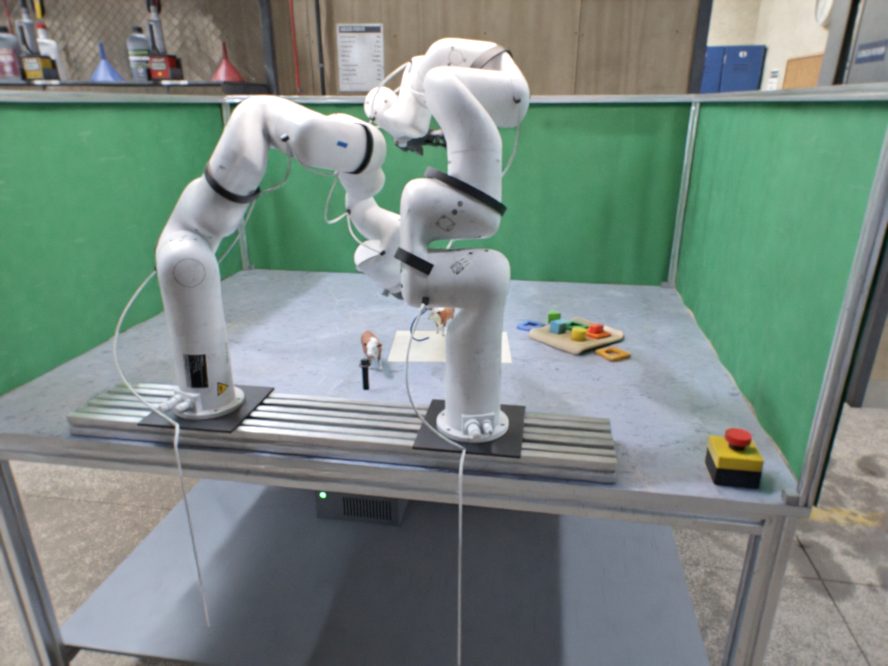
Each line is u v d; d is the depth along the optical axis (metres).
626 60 2.659
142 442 1.118
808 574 1.970
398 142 1.424
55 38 3.024
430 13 2.715
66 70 3.001
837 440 2.747
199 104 1.944
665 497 0.972
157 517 2.243
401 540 1.765
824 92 0.949
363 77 2.855
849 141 0.898
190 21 2.824
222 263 2.142
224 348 1.107
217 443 1.095
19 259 1.324
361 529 1.811
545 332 1.591
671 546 1.741
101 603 1.550
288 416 1.124
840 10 3.310
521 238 2.084
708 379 1.367
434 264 0.938
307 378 1.375
